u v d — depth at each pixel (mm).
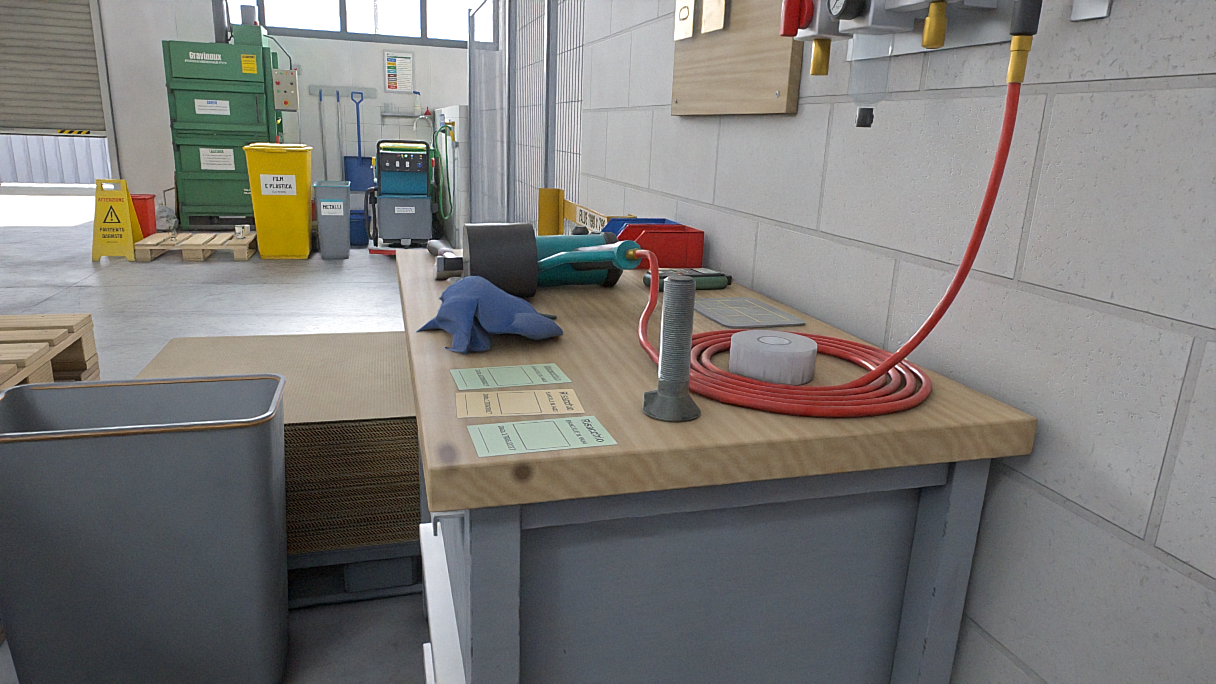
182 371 2036
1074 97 742
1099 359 727
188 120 7451
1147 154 674
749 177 1400
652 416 725
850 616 874
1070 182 750
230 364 2110
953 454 752
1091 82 724
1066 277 759
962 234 892
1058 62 758
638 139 1987
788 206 1270
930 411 778
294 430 1730
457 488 613
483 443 652
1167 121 656
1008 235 827
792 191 1256
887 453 728
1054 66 763
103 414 1539
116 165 8226
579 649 781
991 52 840
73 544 1346
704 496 728
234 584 1451
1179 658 663
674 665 821
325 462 1768
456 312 899
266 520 1443
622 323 1083
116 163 8221
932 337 947
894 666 907
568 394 782
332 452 1767
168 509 1374
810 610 855
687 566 792
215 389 1588
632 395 788
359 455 1786
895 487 792
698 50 1544
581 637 778
